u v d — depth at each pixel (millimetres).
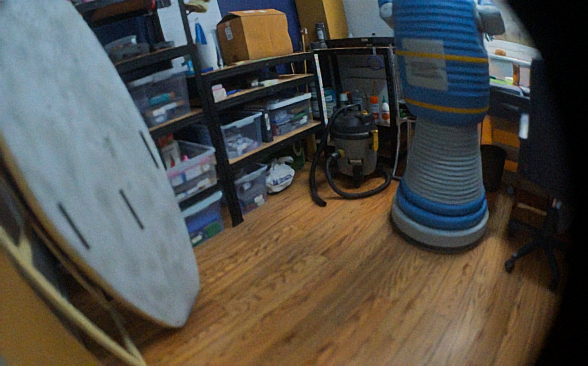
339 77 2709
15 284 482
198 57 1629
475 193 1109
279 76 2109
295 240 1597
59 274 1583
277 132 2014
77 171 800
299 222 1736
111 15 1347
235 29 1635
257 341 1082
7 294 411
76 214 778
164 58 1281
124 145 1007
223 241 1725
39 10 667
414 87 1061
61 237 725
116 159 963
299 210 1848
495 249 1106
